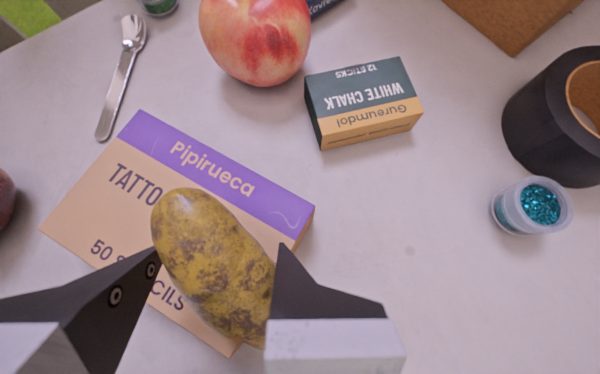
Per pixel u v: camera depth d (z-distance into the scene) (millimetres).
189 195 113
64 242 176
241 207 183
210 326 125
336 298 88
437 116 257
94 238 177
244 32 196
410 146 247
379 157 244
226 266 112
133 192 186
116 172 190
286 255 121
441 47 280
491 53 278
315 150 246
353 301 86
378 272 216
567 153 205
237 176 190
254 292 119
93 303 86
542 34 284
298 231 179
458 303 209
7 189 206
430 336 203
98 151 244
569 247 222
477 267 217
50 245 220
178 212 109
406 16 292
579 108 259
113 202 184
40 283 212
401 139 249
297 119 255
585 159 200
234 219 122
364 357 67
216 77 268
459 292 212
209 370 195
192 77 268
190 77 268
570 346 201
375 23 289
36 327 72
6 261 216
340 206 231
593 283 214
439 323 205
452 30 287
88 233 178
